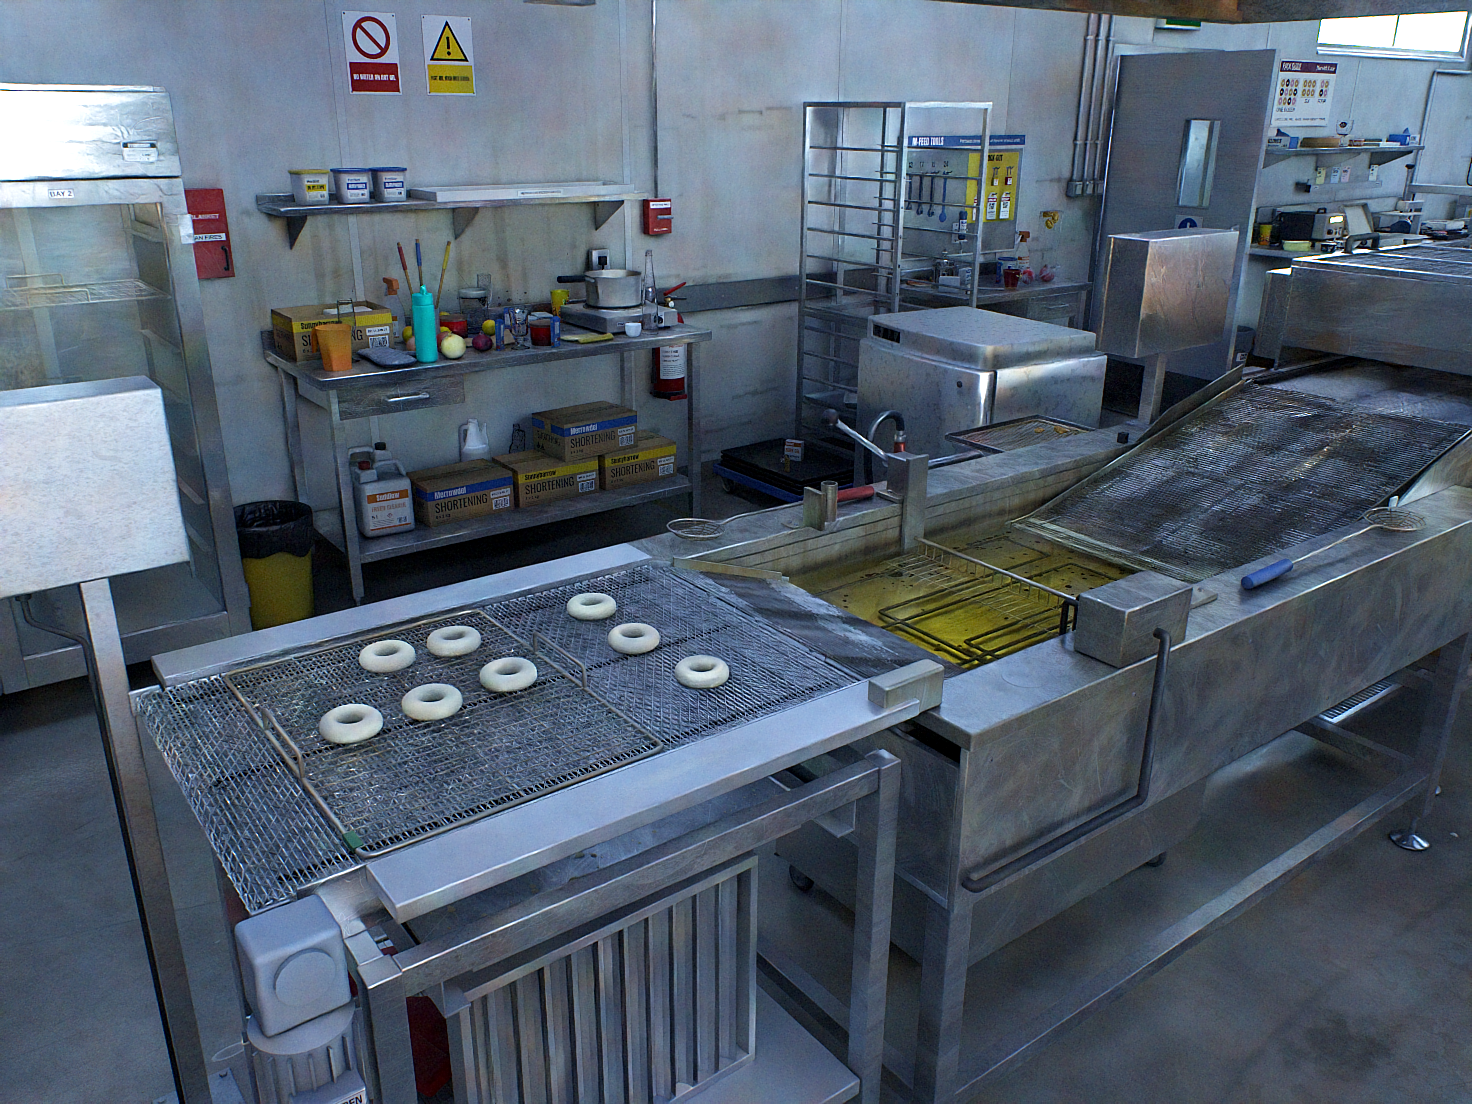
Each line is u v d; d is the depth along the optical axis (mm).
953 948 1803
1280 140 7518
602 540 5047
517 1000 1574
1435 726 2861
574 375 5189
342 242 4422
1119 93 6778
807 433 6013
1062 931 2665
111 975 2513
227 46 4004
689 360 4813
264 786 1528
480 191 4408
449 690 1653
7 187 3053
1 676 3382
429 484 4443
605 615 1953
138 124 3189
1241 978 2524
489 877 1300
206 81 3996
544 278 4966
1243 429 3232
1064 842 1842
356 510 4367
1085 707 1812
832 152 5690
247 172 4155
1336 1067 2291
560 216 4927
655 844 1630
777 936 2644
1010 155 6408
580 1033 1672
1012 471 2840
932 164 6083
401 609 1963
